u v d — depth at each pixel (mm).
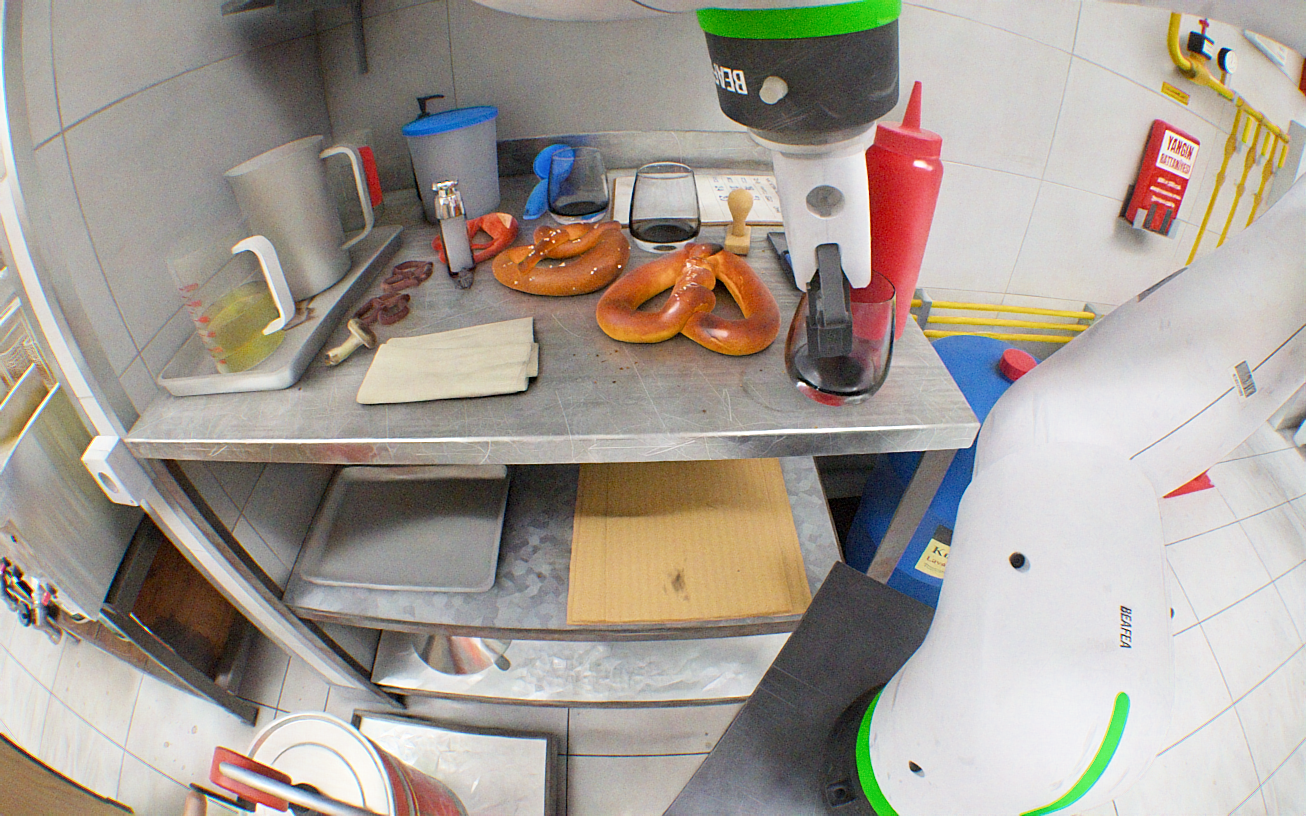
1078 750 134
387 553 705
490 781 810
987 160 924
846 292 327
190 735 696
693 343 484
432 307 523
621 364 457
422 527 748
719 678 923
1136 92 783
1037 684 157
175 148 380
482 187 690
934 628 237
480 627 645
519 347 453
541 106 811
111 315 322
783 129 233
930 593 1042
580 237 592
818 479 870
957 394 447
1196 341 202
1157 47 698
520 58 746
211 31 367
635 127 859
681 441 400
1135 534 194
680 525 776
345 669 762
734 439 403
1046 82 799
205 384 387
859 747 286
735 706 1006
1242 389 185
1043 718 148
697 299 471
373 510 762
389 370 421
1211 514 1368
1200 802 660
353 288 519
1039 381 300
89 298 282
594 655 946
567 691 884
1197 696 888
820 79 206
